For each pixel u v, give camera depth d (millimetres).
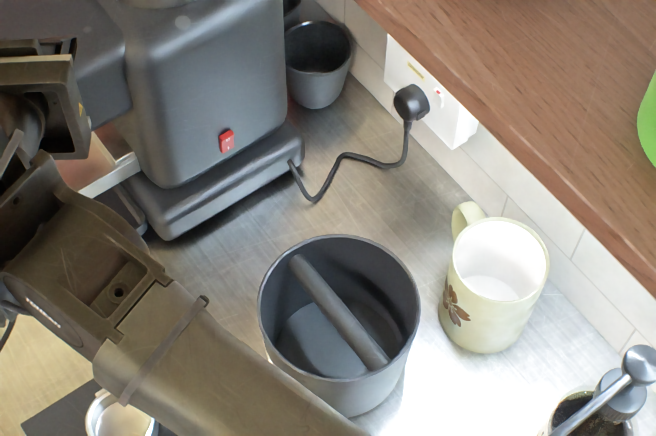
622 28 602
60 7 844
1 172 448
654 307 885
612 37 597
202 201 1025
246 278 1036
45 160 467
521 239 948
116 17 840
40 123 552
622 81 578
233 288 1030
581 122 560
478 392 967
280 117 1029
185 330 451
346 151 1126
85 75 818
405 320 939
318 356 979
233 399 443
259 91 964
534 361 984
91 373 977
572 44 594
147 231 1068
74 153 582
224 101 939
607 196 532
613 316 958
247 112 978
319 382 848
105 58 821
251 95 960
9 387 967
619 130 557
